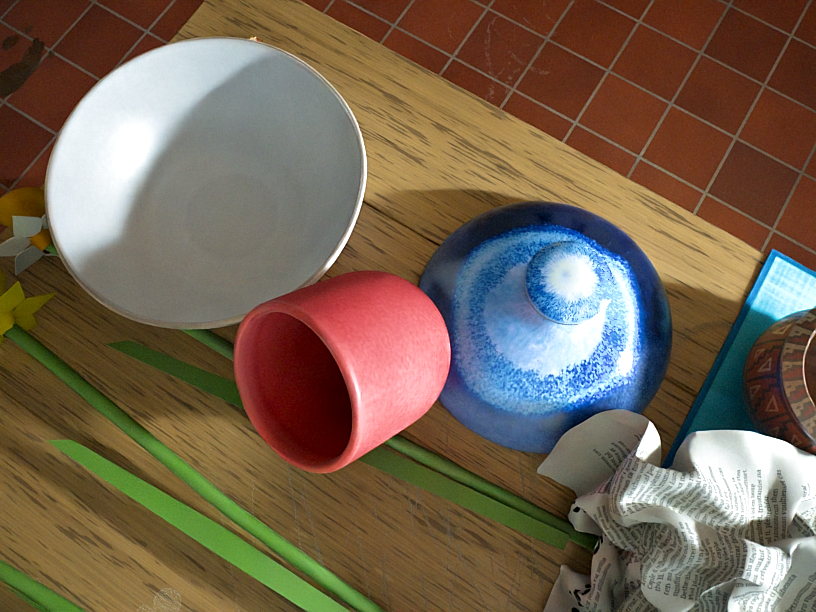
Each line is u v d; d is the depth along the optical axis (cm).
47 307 38.3
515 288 33.9
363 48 43.1
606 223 37.1
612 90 146.9
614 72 148.2
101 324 38.0
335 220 36.7
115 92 36.1
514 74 148.0
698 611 28.4
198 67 37.3
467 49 149.7
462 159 41.0
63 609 32.3
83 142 35.7
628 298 34.3
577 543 34.5
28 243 36.4
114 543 34.8
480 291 34.4
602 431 32.9
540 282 30.2
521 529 33.8
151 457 36.0
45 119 144.5
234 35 43.4
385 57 43.0
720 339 37.9
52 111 145.1
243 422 36.6
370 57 43.0
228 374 37.3
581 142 143.4
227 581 34.3
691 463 29.2
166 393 37.0
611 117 145.1
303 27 43.6
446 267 36.1
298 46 43.2
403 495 35.5
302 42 43.3
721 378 37.1
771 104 146.2
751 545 27.2
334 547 34.8
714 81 147.7
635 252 36.4
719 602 28.6
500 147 41.2
